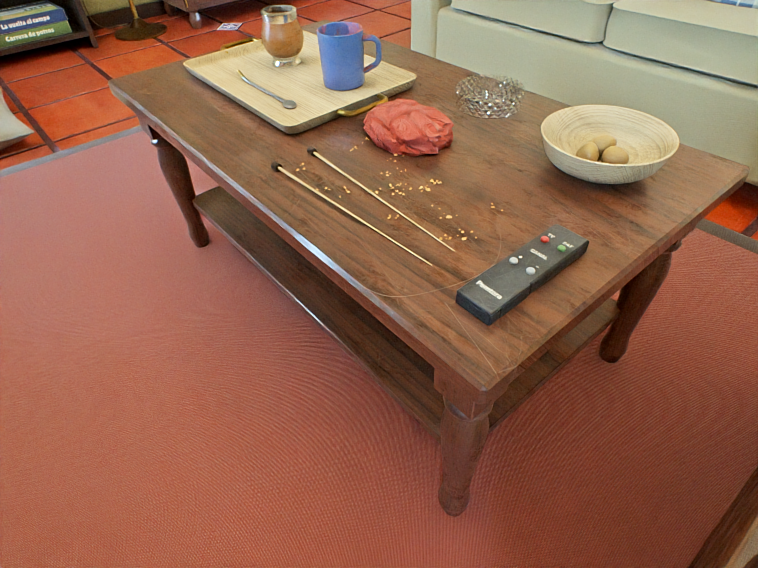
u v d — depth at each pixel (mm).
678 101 1275
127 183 1532
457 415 571
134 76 1028
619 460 833
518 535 754
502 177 699
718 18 1149
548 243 561
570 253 548
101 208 1438
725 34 1140
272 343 1045
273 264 1013
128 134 1770
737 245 1213
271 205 671
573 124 733
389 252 590
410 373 804
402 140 738
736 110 1188
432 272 562
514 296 504
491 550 740
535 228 612
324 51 883
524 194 666
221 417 921
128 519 794
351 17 2702
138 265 1247
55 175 1583
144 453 875
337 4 2879
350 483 821
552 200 654
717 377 943
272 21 955
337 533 766
